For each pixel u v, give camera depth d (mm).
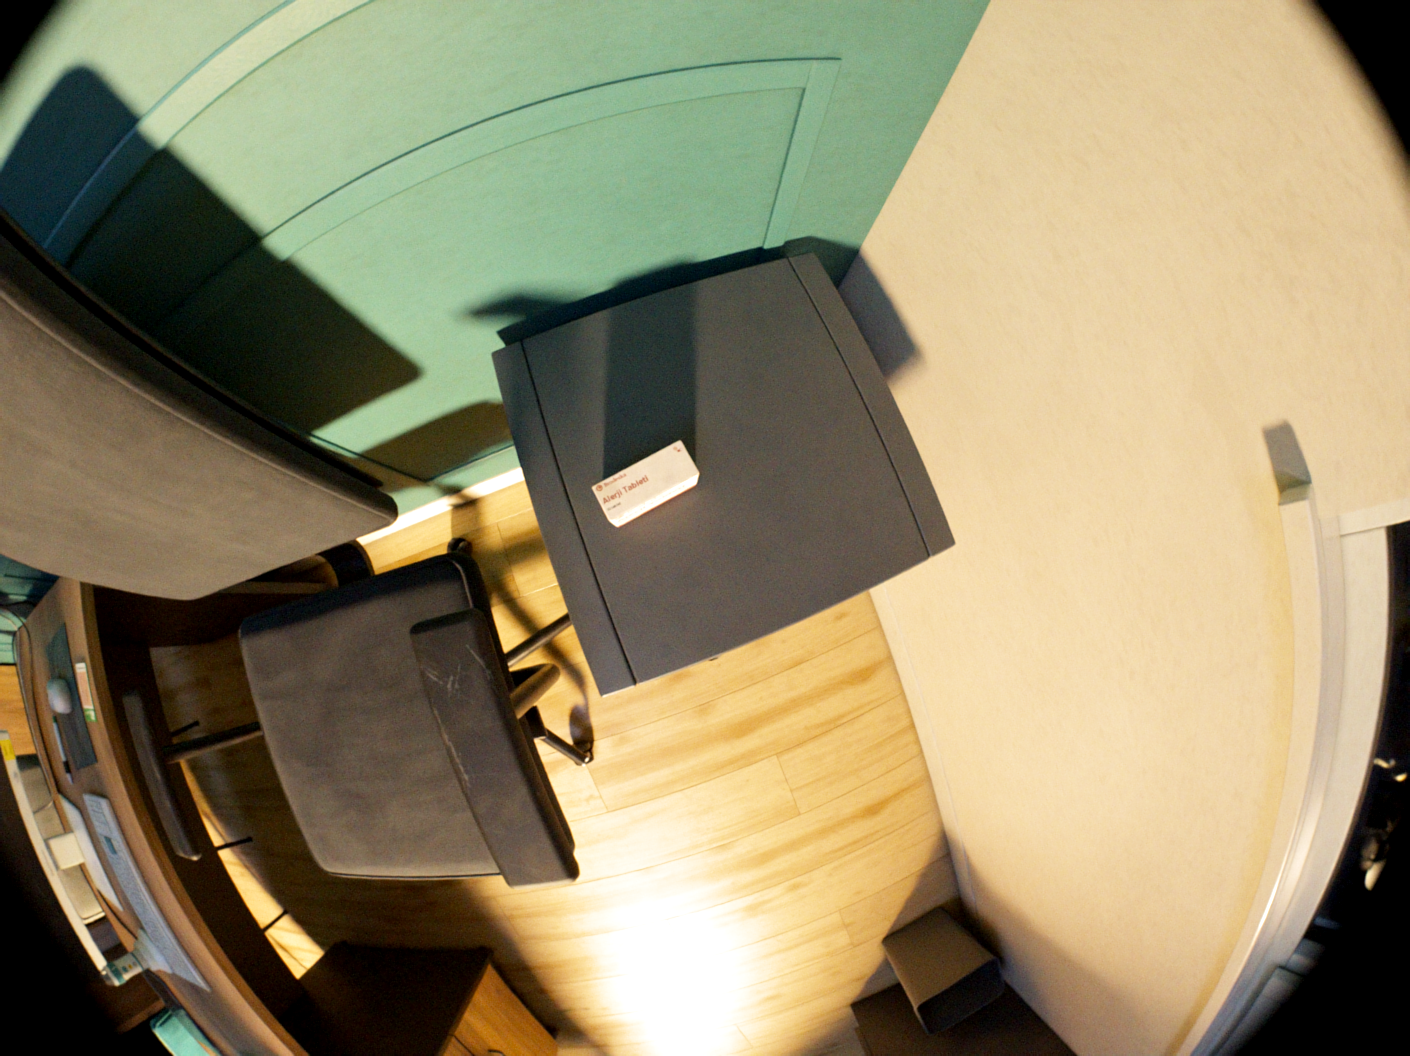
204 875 445
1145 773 295
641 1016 760
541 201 344
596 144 306
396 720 469
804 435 474
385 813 439
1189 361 210
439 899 828
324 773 444
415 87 193
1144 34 102
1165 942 167
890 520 458
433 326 439
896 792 932
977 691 670
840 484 464
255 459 243
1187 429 229
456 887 842
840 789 935
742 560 447
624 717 964
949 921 765
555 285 466
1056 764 469
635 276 506
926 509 462
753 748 956
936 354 541
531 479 457
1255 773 140
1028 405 415
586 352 486
